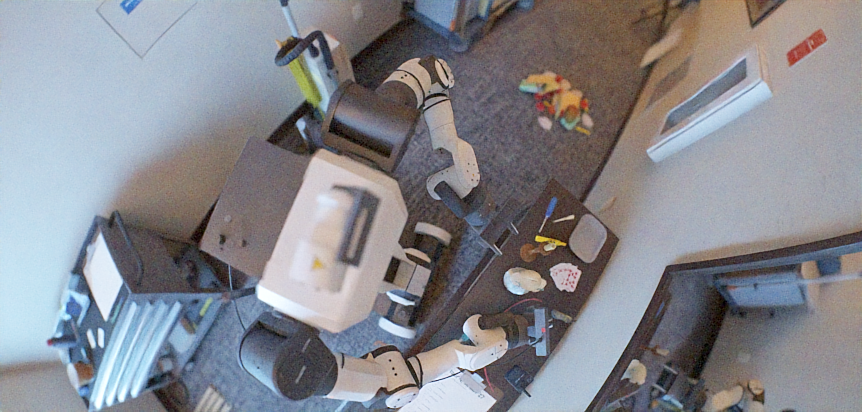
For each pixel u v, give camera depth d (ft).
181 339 4.049
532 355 2.958
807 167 1.022
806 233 0.908
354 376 1.621
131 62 1.909
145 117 2.570
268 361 1.193
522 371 2.676
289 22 3.050
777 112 1.496
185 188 4.064
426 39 6.569
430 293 5.484
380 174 1.549
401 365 2.001
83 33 1.076
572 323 3.181
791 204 1.112
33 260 1.351
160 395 4.164
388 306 4.835
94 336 1.990
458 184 2.215
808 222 0.913
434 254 4.941
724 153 2.184
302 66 4.087
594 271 3.198
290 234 1.339
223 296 1.093
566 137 6.401
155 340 2.940
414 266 3.325
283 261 1.314
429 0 5.064
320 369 1.362
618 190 4.491
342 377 1.538
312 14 4.057
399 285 3.306
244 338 1.389
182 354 4.166
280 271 1.305
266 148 1.356
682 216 2.440
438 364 2.123
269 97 4.662
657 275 2.318
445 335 2.922
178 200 4.040
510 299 3.051
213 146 4.163
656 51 6.740
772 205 1.304
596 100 6.737
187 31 2.382
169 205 3.881
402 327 4.709
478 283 3.052
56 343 1.469
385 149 1.624
